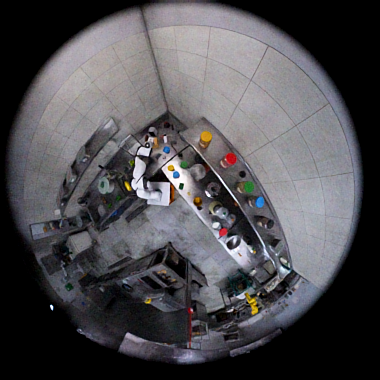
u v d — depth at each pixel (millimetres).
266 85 189
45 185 453
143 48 296
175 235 2112
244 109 399
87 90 344
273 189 578
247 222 1246
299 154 250
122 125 999
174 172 1314
